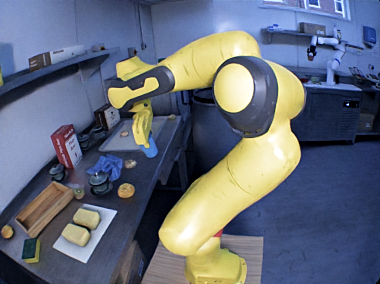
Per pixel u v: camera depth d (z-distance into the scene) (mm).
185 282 630
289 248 1378
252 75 259
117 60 1918
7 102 740
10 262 606
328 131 2420
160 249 776
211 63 376
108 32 1691
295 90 308
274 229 1587
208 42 374
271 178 325
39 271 464
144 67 605
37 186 907
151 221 1586
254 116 276
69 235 588
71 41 1209
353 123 2294
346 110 2240
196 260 546
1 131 709
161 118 1493
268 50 2755
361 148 2388
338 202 1665
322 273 1074
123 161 1074
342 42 2399
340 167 2131
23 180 849
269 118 281
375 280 763
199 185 435
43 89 1010
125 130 1416
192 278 597
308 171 2190
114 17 1756
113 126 1502
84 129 1381
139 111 720
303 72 2398
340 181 1919
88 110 1502
